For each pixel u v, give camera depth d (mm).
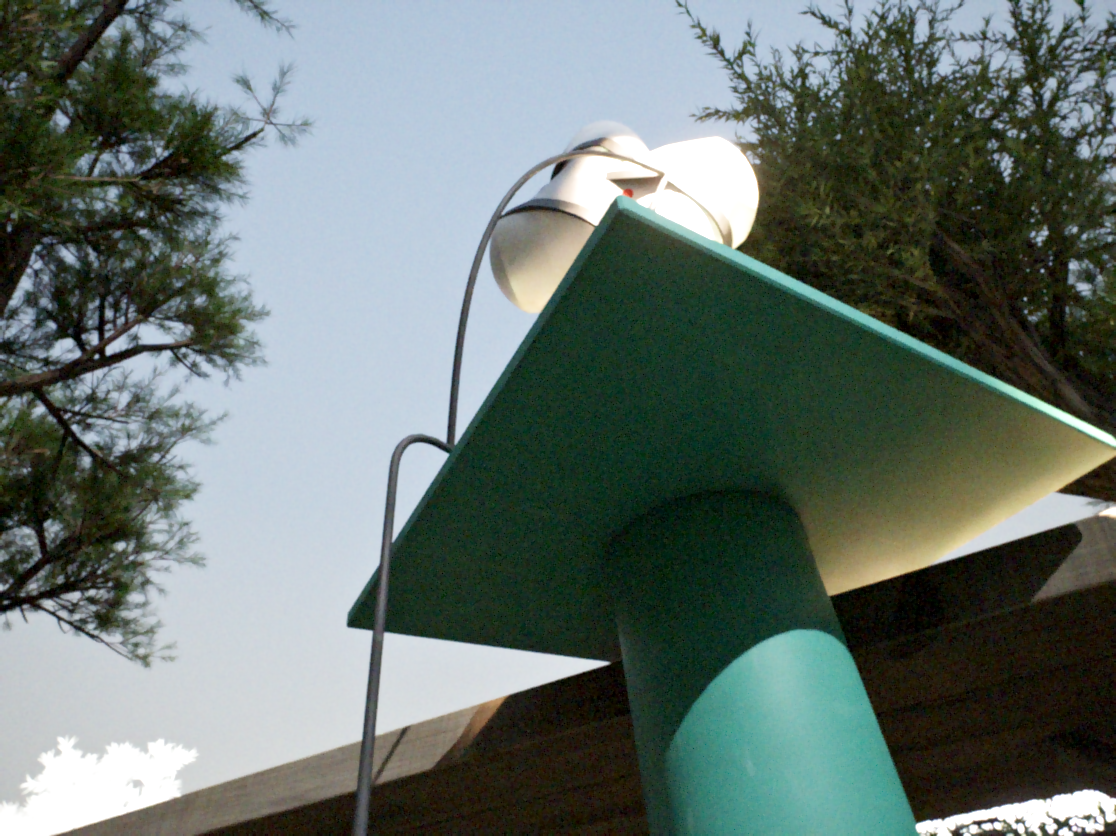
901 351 294
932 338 3452
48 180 6275
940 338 3262
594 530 379
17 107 6059
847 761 276
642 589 350
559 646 494
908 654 414
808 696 291
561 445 320
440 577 402
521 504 353
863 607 416
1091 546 376
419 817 603
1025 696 506
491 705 506
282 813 548
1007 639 411
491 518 360
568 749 493
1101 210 2424
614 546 386
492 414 299
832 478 364
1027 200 2745
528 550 389
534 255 595
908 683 456
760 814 263
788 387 305
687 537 347
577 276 248
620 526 379
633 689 338
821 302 271
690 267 249
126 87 8585
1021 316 2979
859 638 408
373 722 234
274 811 550
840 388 309
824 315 274
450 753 500
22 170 6021
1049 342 3235
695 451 334
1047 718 560
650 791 307
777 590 324
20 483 14868
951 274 3203
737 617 314
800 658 302
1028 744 623
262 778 575
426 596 418
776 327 276
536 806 616
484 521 362
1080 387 2754
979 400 325
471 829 661
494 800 584
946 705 504
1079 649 438
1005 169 3849
